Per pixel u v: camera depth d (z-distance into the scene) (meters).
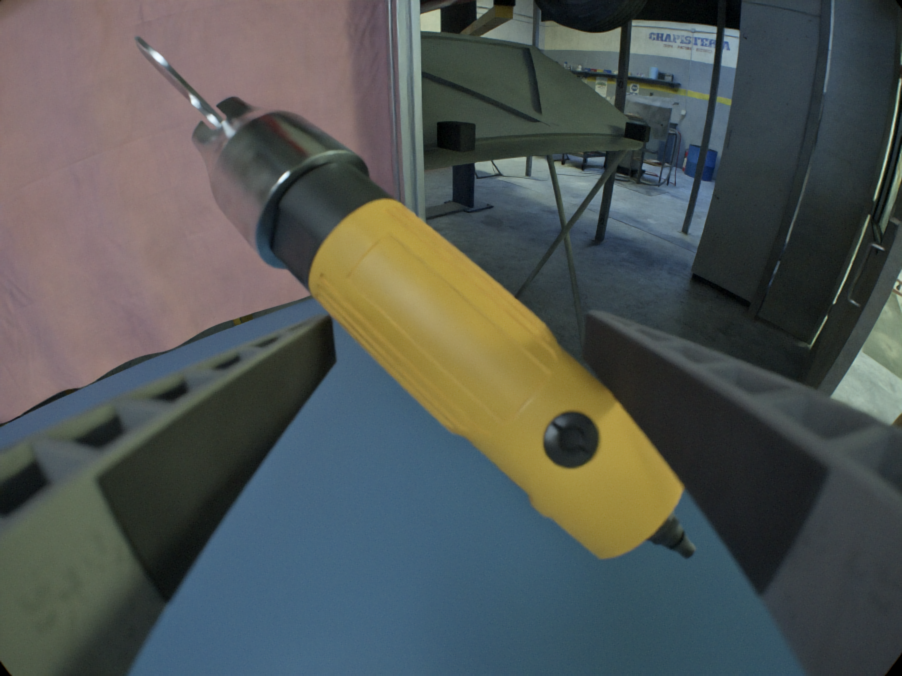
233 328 0.571
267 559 0.282
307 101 0.484
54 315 0.376
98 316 0.437
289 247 0.106
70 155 0.313
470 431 0.091
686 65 5.282
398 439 0.401
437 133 0.709
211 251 0.517
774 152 1.621
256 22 0.374
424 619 0.249
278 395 0.072
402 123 0.536
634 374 0.075
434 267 0.094
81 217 0.362
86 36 0.244
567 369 0.088
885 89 0.863
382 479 0.359
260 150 0.099
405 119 0.535
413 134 0.562
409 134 0.554
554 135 0.913
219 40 0.362
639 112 4.021
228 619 0.230
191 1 0.309
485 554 0.296
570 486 0.082
